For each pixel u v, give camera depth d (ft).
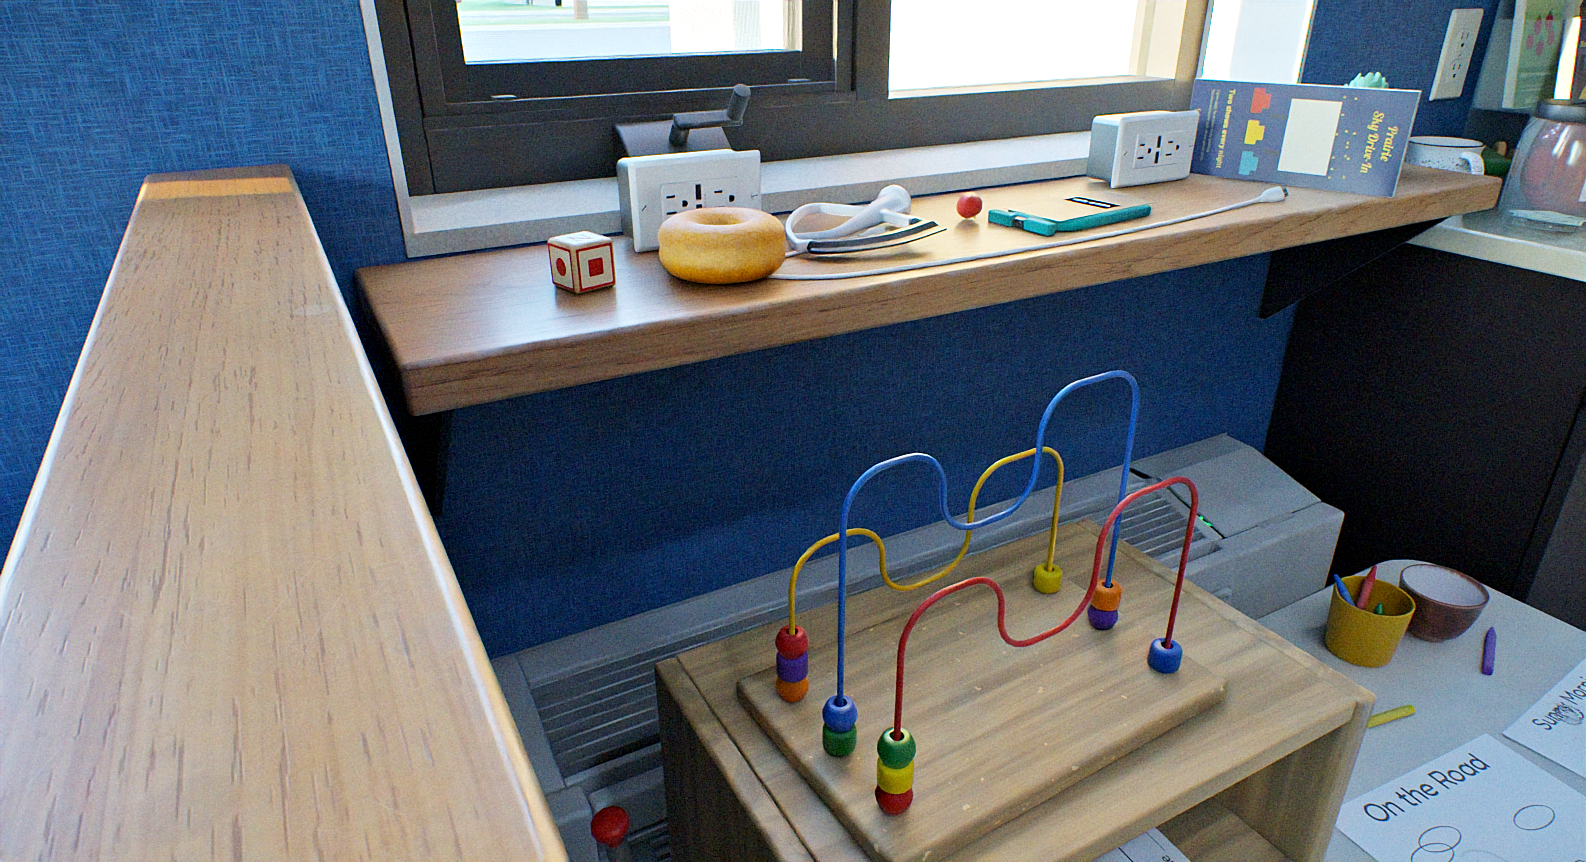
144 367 1.042
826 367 3.238
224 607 0.641
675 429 3.040
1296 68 3.827
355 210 2.357
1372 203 3.081
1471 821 2.552
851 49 3.398
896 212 2.677
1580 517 3.760
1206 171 3.464
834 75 3.417
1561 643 3.237
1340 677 2.180
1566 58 4.086
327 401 0.956
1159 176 3.321
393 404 2.579
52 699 0.559
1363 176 3.136
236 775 0.505
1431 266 3.849
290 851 0.460
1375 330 4.105
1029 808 1.826
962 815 1.757
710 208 2.350
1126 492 4.034
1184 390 4.246
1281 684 2.159
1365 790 2.655
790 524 3.422
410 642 0.606
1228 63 4.085
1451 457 3.939
